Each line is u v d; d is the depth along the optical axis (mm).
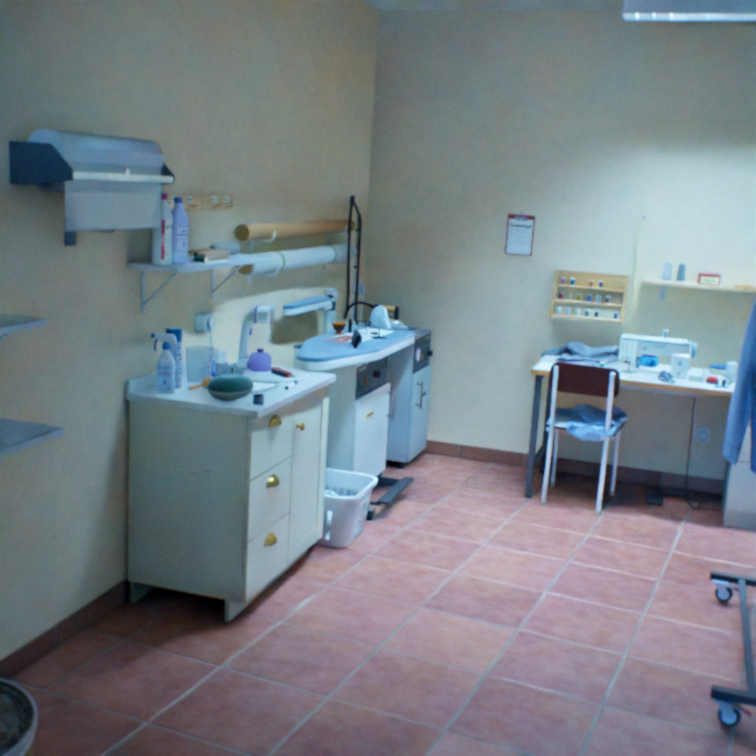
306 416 4242
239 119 4484
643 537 5118
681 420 5951
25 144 3024
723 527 5352
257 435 3753
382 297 6394
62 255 3357
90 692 3297
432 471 6068
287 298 5246
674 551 4942
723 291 5755
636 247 5862
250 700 3304
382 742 3104
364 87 6007
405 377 5950
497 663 3665
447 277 6240
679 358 5438
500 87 5945
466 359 6293
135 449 3865
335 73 5532
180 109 3984
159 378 3835
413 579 4393
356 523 5004
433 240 6228
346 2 5568
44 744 2989
